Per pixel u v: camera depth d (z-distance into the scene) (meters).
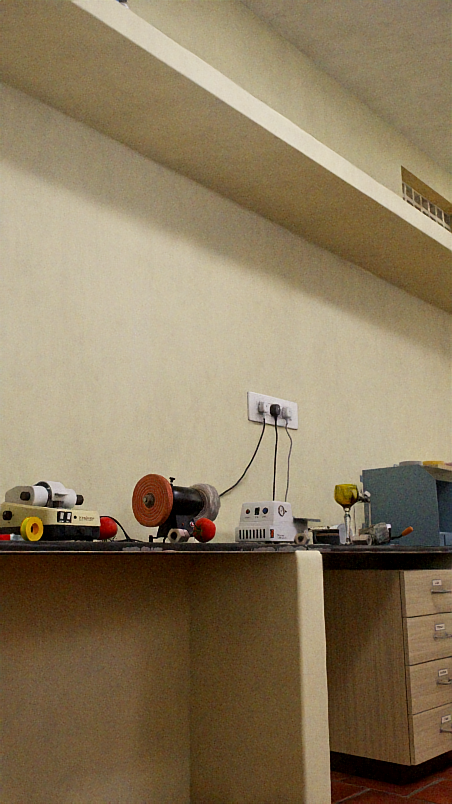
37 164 2.181
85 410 2.178
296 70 3.349
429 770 2.674
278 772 2.051
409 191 4.263
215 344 2.654
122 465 2.251
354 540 2.523
